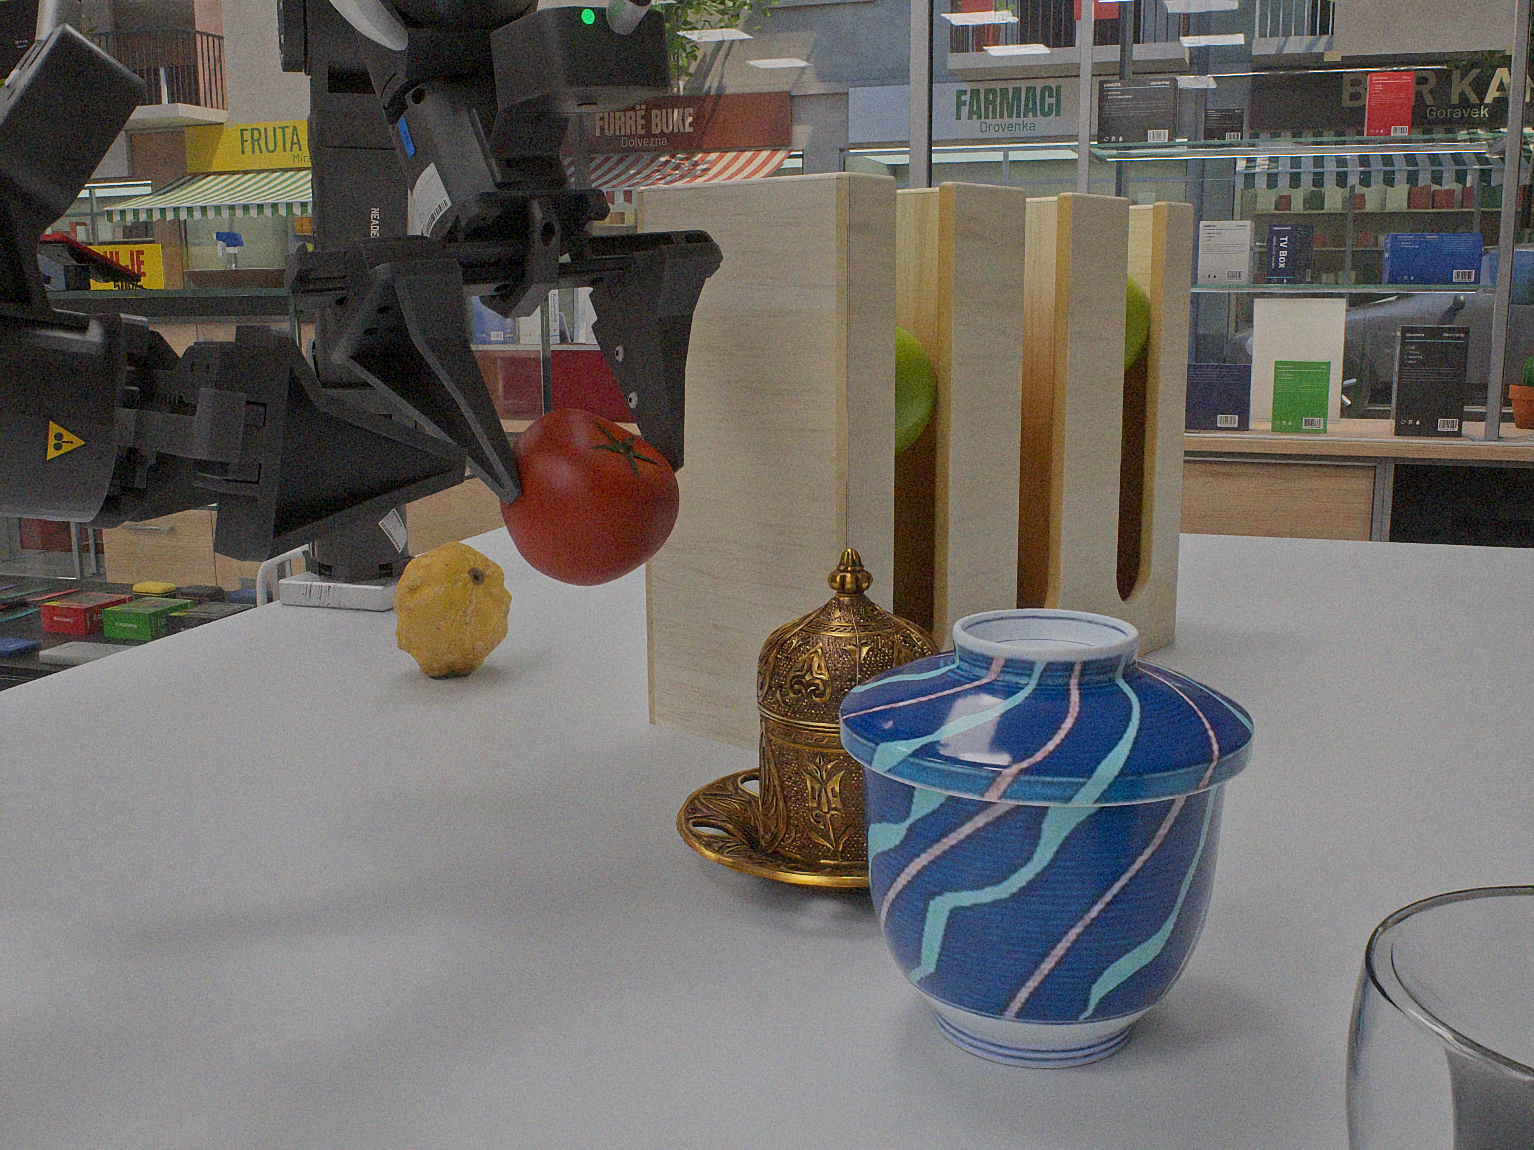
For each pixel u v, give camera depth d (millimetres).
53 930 478
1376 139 3078
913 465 707
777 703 502
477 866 532
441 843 554
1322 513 3202
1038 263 759
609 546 499
